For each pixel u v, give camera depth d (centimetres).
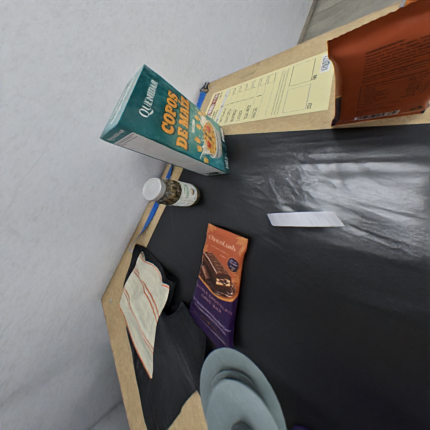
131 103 17.9
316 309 16.5
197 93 57.0
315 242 18.9
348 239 17.2
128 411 24.7
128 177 43.6
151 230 41.6
